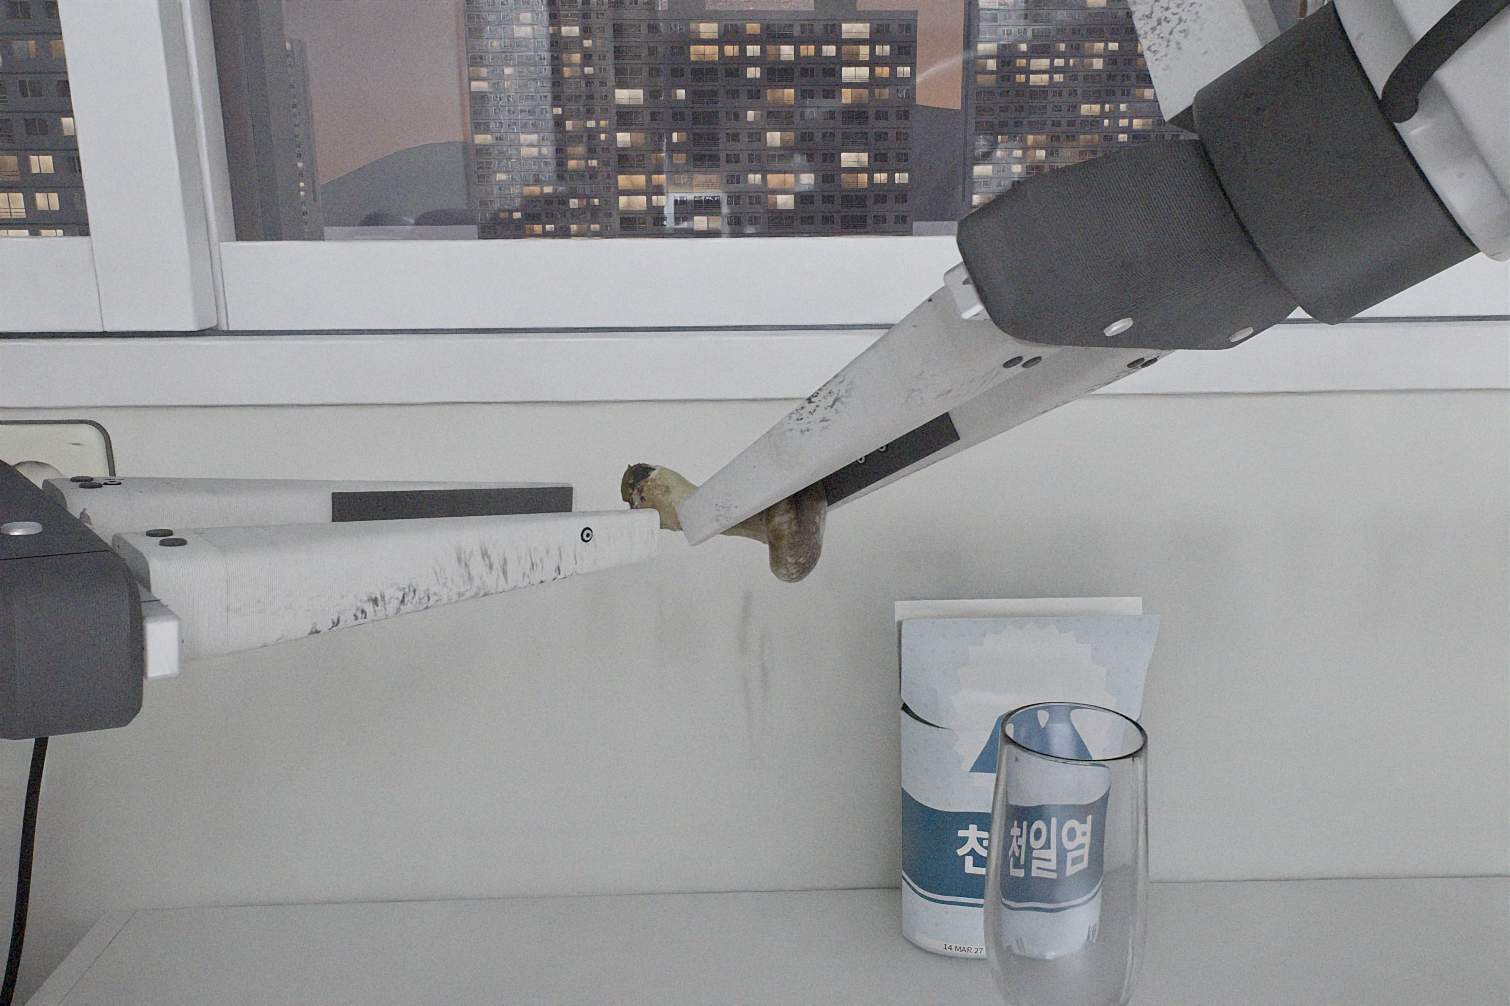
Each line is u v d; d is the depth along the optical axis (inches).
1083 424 27.01
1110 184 8.76
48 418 26.26
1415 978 25.93
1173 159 8.98
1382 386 26.87
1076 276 8.48
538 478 26.90
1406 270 9.13
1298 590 28.08
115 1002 25.50
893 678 28.27
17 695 7.02
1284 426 27.17
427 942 27.38
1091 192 8.70
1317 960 26.53
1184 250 8.75
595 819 28.86
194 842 28.67
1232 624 28.23
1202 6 9.75
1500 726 29.04
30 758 28.05
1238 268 9.19
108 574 7.29
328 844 28.79
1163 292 9.01
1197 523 27.63
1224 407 27.02
